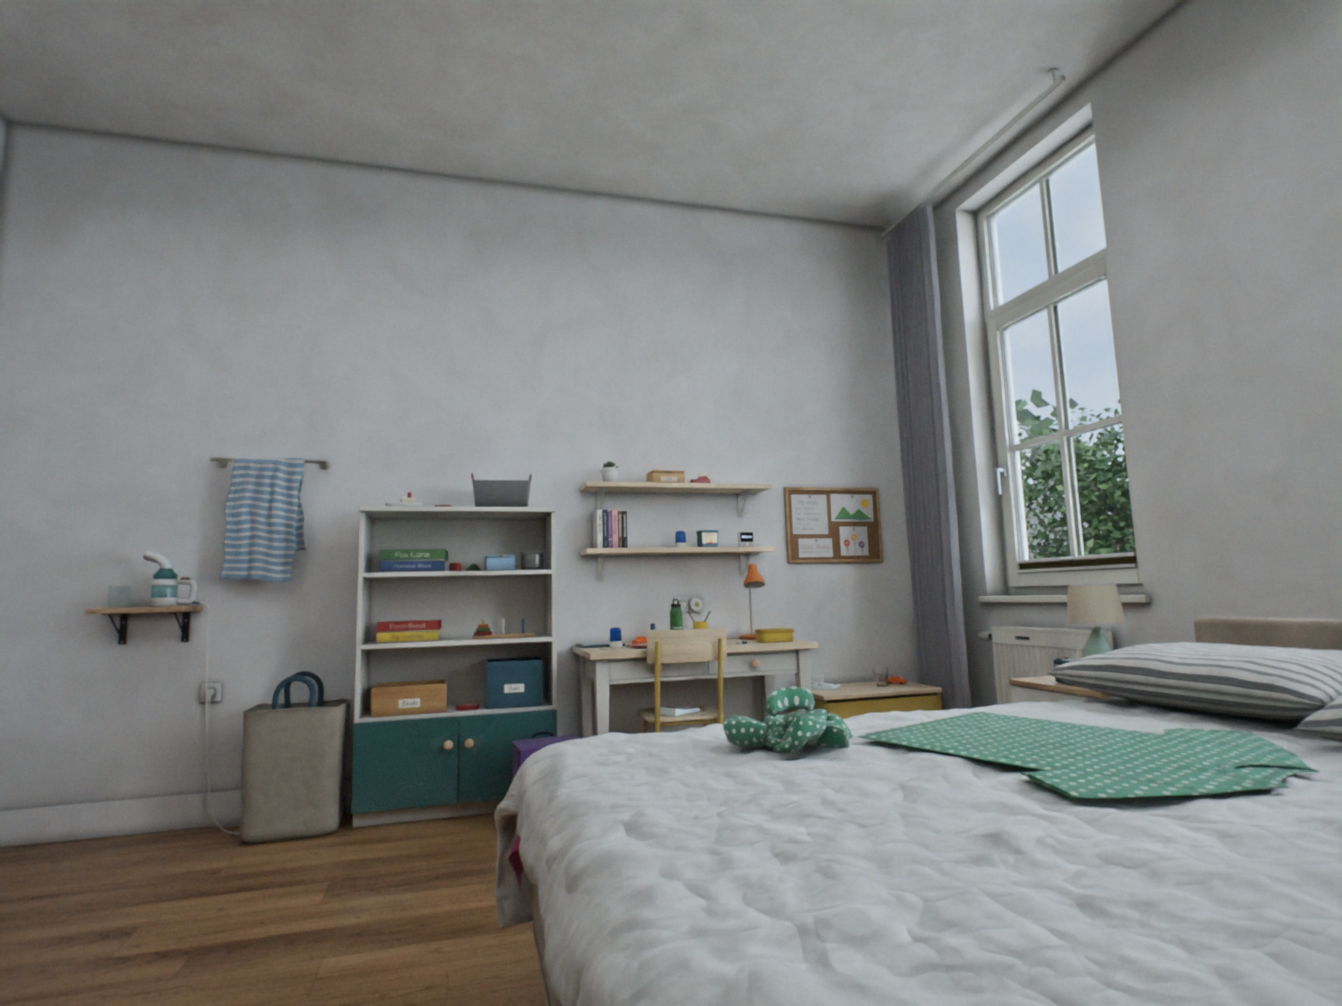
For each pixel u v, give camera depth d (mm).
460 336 3625
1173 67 2758
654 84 3090
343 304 3496
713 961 651
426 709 3109
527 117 3280
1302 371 2323
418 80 3028
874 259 4338
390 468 3456
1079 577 3287
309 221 3504
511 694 3213
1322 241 2271
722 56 2940
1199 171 2656
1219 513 2575
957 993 594
